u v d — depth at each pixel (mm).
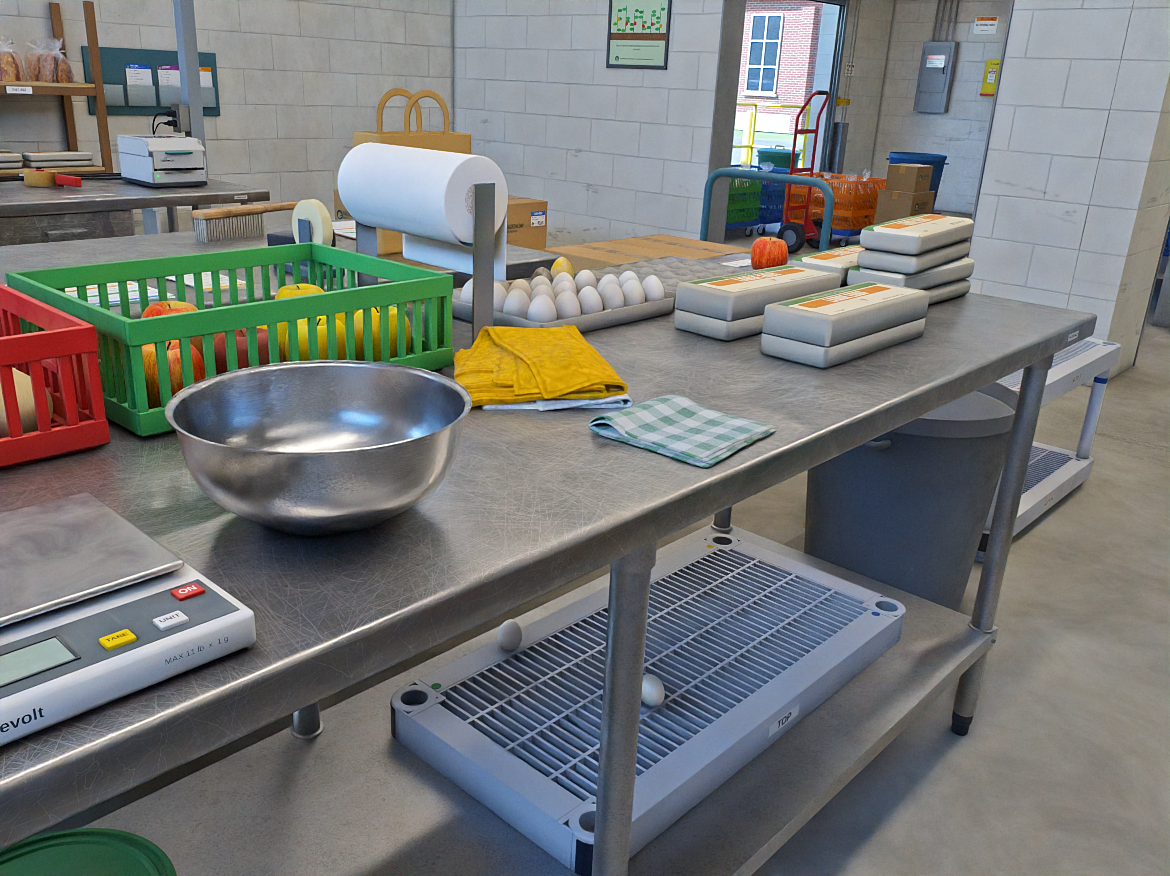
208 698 578
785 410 1139
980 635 1930
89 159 5006
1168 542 2984
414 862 1311
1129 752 2006
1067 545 2933
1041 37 4401
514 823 1375
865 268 1675
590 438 1021
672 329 1493
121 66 5389
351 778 1461
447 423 863
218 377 848
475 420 1059
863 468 2254
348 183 1345
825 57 10701
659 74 5839
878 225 1668
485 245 1268
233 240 2318
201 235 2277
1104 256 4427
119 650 567
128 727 547
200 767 1842
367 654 661
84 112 5326
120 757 544
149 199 3405
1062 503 3239
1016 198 4627
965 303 1781
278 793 1424
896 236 1619
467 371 1145
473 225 1247
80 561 641
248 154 6072
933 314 1678
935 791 1868
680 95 5771
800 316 1318
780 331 1344
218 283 1283
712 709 1557
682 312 1478
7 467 881
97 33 5269
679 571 2005
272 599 684
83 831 1007
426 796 1432
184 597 622
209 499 837
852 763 1545
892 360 1375
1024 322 1649
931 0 11009
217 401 843
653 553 963
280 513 720
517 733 1501
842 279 1709
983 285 4823
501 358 1172
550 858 1328
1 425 889
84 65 5253
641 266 1889
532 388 1098
